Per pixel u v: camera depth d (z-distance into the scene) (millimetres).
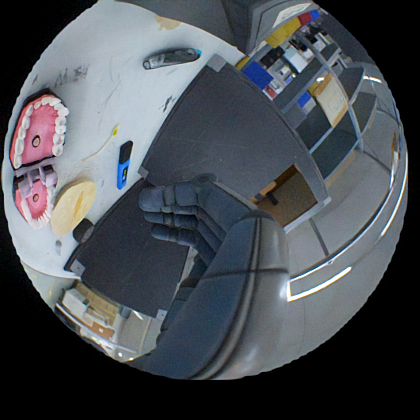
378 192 307
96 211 222
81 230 145
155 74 124
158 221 89
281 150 272
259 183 325
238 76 211
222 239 56
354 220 510
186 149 312
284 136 254
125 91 104
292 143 257
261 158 291
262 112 239
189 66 172
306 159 267
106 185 214
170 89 192
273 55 550
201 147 304
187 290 56
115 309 1604
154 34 62
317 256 681
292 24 107
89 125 88
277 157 282
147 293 220
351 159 581
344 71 383
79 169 107
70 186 94
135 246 302
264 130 258
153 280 261
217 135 283
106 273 189
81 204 132
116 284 185
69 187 92
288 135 250
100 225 263
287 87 735
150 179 379
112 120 120
